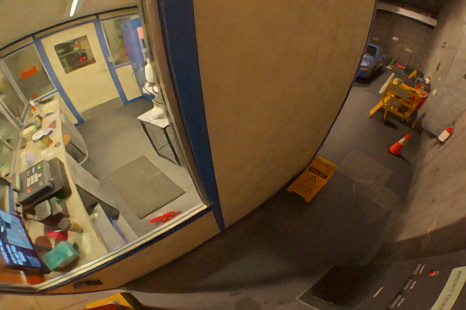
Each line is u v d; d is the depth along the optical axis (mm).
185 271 1245
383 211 1580
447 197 845
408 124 2890
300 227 1574
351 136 2592
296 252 1368
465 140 957
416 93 2440
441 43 2769
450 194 826
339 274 922
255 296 1037
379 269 613
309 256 1319
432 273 255
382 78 5109
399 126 2824
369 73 4266
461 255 198
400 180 1880
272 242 1473
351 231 1464
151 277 1164
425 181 1434
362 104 3410
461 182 759
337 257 1264
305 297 880
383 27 7161
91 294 880
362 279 643
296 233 1527
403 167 2046
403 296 265
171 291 1065
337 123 2849
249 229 1593
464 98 1070
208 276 1213
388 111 3248
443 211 779
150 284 1102
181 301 986
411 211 1286
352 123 2857
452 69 1302
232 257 1368
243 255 1381
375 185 1872
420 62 6898
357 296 503
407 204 1487
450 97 1239
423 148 2089
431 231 745
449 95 1255
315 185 1652
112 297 852
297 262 1284
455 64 1207
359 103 3436
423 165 1753
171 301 977
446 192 903
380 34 7717
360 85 4279
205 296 1043
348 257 1241
